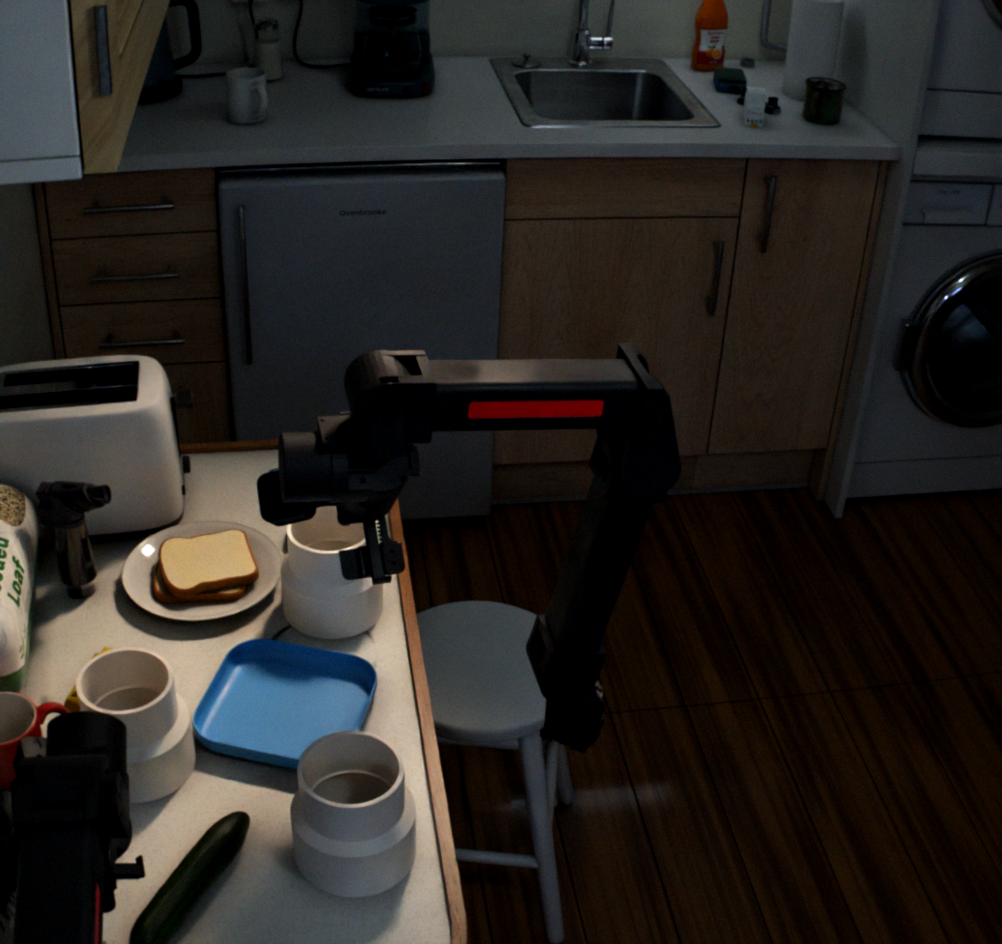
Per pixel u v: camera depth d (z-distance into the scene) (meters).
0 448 1.571
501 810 2.294
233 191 2.444
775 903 2.135
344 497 1.162
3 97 0.678
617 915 2.109
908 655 2.675
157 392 1.628
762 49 3.061
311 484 1.146
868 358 2.840
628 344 1.225
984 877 2.179
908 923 2.097
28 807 0.834
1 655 1.369
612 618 2.745
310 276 2.567
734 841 2.249
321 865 1.214
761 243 2.721
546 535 2.977
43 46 0.666
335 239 2.532
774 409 2.961
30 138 0.694
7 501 1.542
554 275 2.692
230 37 2.857
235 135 2.473
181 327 2.627
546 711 1.413
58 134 0.695
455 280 2.621
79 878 0.803
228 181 2.442
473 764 2.385
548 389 1.153
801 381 2.930
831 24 2.712
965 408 2.976
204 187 2.471
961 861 2.211
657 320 2.788
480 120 2.584
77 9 0.660
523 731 1.854
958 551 2.984
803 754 2.431
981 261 2.777
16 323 2.252
